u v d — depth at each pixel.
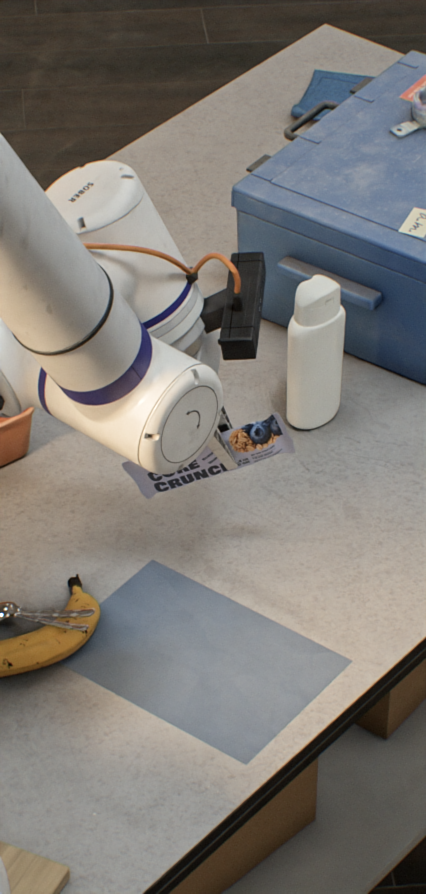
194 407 1.980
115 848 2.061
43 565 2.346
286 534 2.384
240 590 2.319
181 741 2.160
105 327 1.879
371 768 2.955
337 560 2.353
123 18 4.957
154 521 2.398
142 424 1.951
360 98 2.726
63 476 2.453
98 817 2.088
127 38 4.892
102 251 2.073
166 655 2.247
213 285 2.720
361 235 2.509
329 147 2.641
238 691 2.210
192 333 2.159
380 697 2.240
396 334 2.554
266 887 2.805
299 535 2.382
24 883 2.010
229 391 2.566
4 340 2.028
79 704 2.197
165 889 2.049
